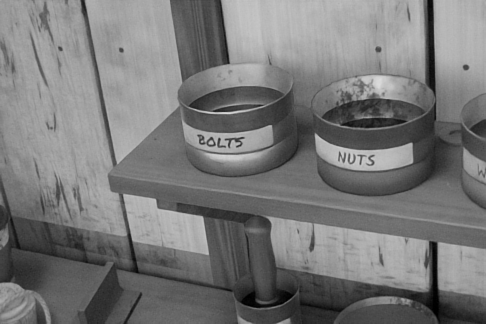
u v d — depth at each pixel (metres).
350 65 0.901
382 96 0.835
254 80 0.885
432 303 1.017
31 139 1.130
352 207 0.762
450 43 0.846
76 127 1.089
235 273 1.077
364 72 0.898
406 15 0.851
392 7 0.853
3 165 1.173
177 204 0.860
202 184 0.820
